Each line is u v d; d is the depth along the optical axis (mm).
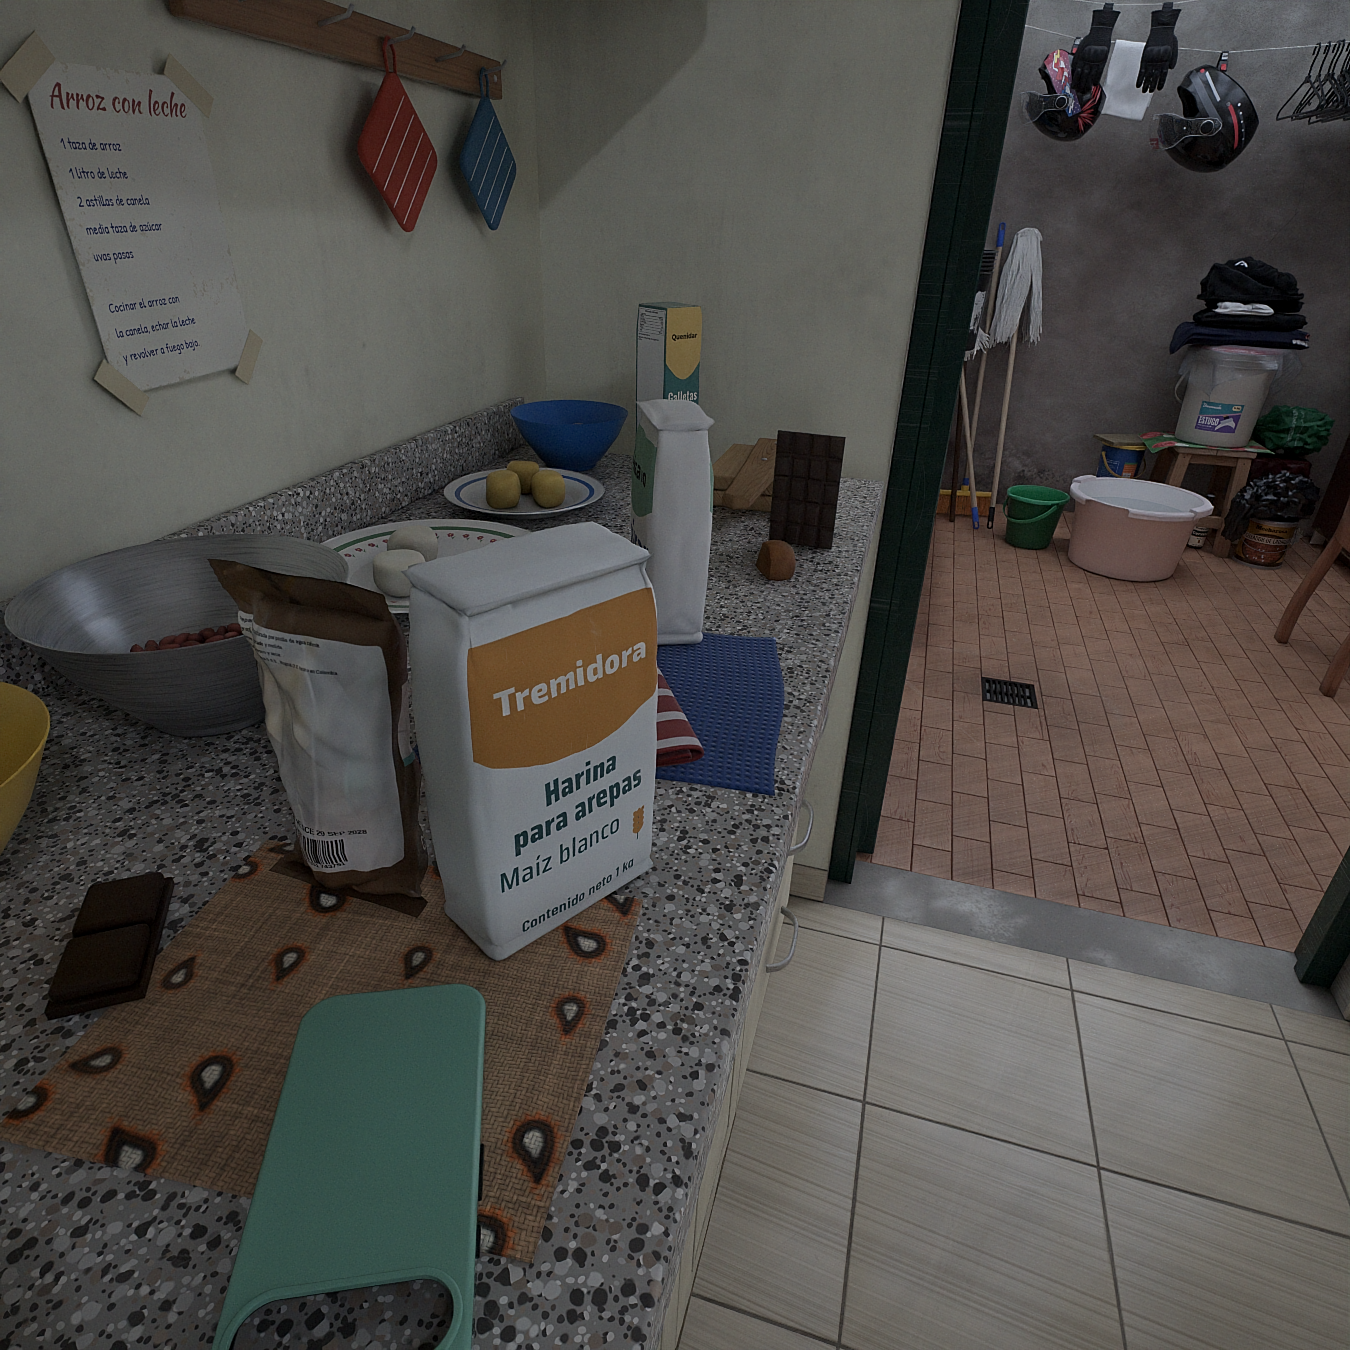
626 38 1127
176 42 649
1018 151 3459
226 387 750
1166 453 3614
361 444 943
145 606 618
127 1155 316
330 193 834
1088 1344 1031
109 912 406
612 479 1135
